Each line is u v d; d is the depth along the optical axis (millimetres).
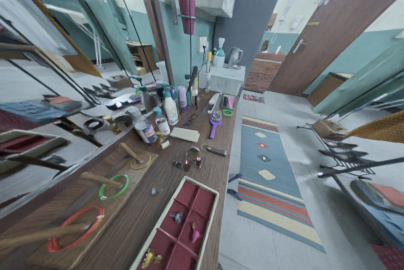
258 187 1038
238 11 898
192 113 613
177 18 499
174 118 500
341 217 956
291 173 1188
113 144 309
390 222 844
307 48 2220
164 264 218
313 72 2453
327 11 1917
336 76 2203
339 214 969
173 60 543
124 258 224
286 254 755
